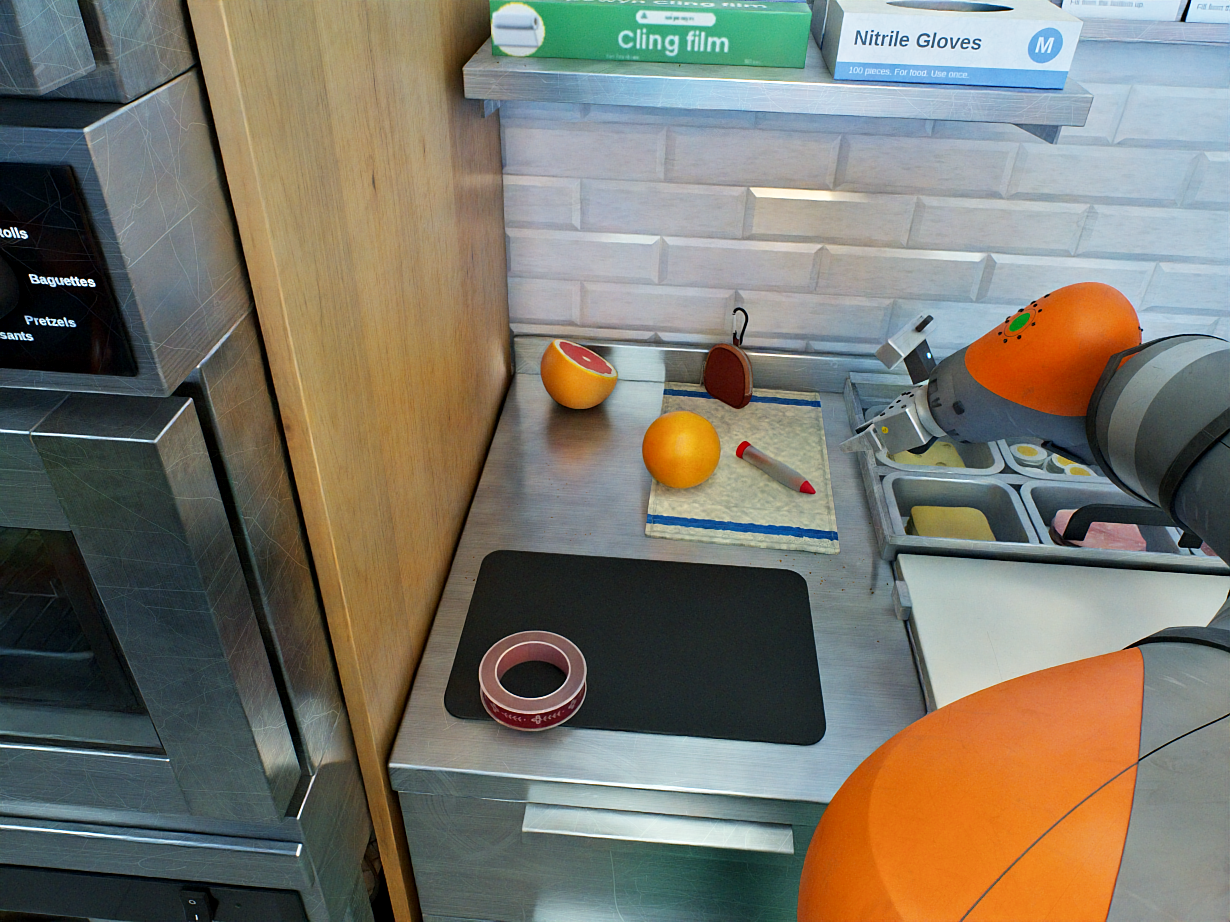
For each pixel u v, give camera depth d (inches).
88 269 17.07
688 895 36.89
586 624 38.69
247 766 25.23
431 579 39.05
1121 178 46.59
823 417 52.31
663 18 36.00
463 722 34.70
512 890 37.74
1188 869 10.16
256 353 22.77
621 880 36.63
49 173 16.02
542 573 41.14
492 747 33.82
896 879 11.34
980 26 33.95
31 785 26.65
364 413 28.79
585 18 36.20
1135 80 43.98
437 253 36.46
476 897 38.29
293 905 30.53
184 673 23.08
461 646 37.54
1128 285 49.88
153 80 17.56
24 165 15.99
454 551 43.23
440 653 37.43
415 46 31.64
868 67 35.07
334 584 27.77
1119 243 48.56
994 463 49.25
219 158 20.29
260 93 20.25
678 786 32.68
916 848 11.46
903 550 42.13
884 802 12.24
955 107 35.07
